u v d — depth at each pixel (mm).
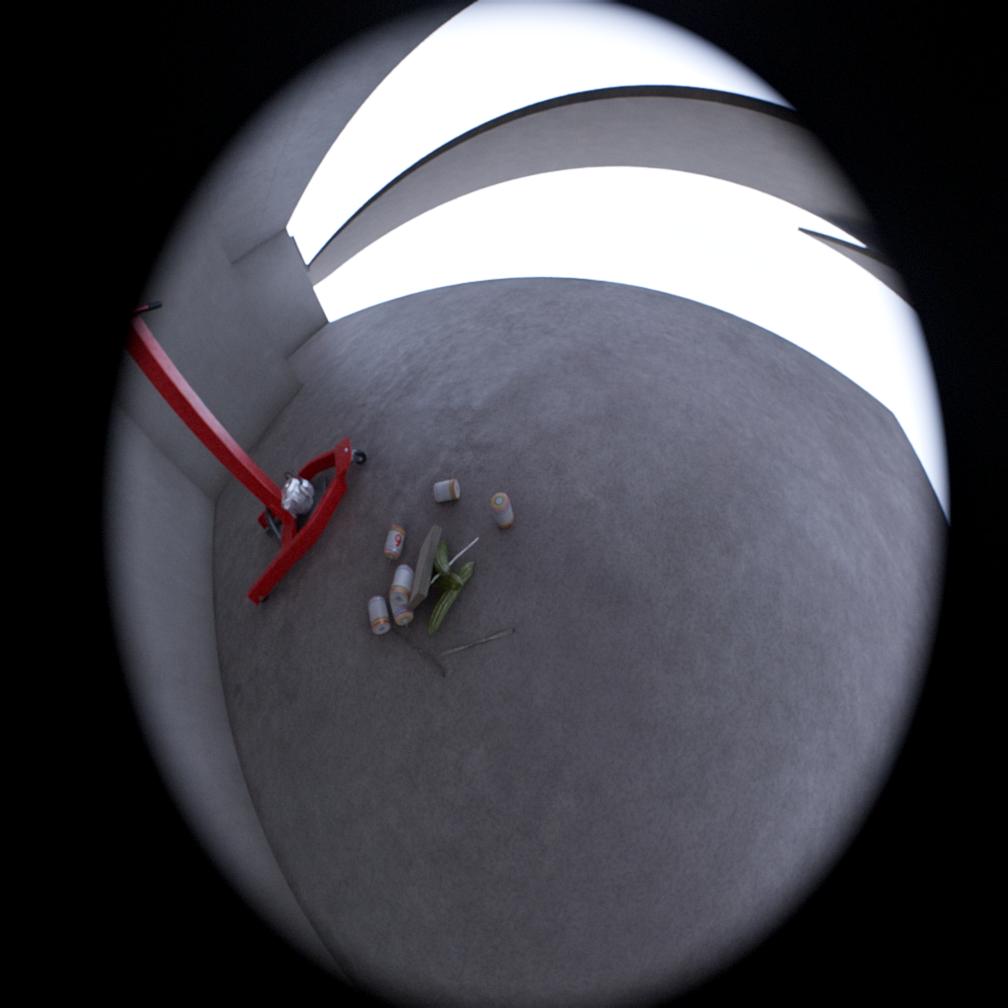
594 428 808
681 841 256
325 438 1141
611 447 755
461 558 642
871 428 604
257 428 1561
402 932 192
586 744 396
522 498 708
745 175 1622
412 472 840
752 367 927
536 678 476
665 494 642
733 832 229
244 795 284
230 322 1004
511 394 975
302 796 338
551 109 1051
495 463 792
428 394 1101
